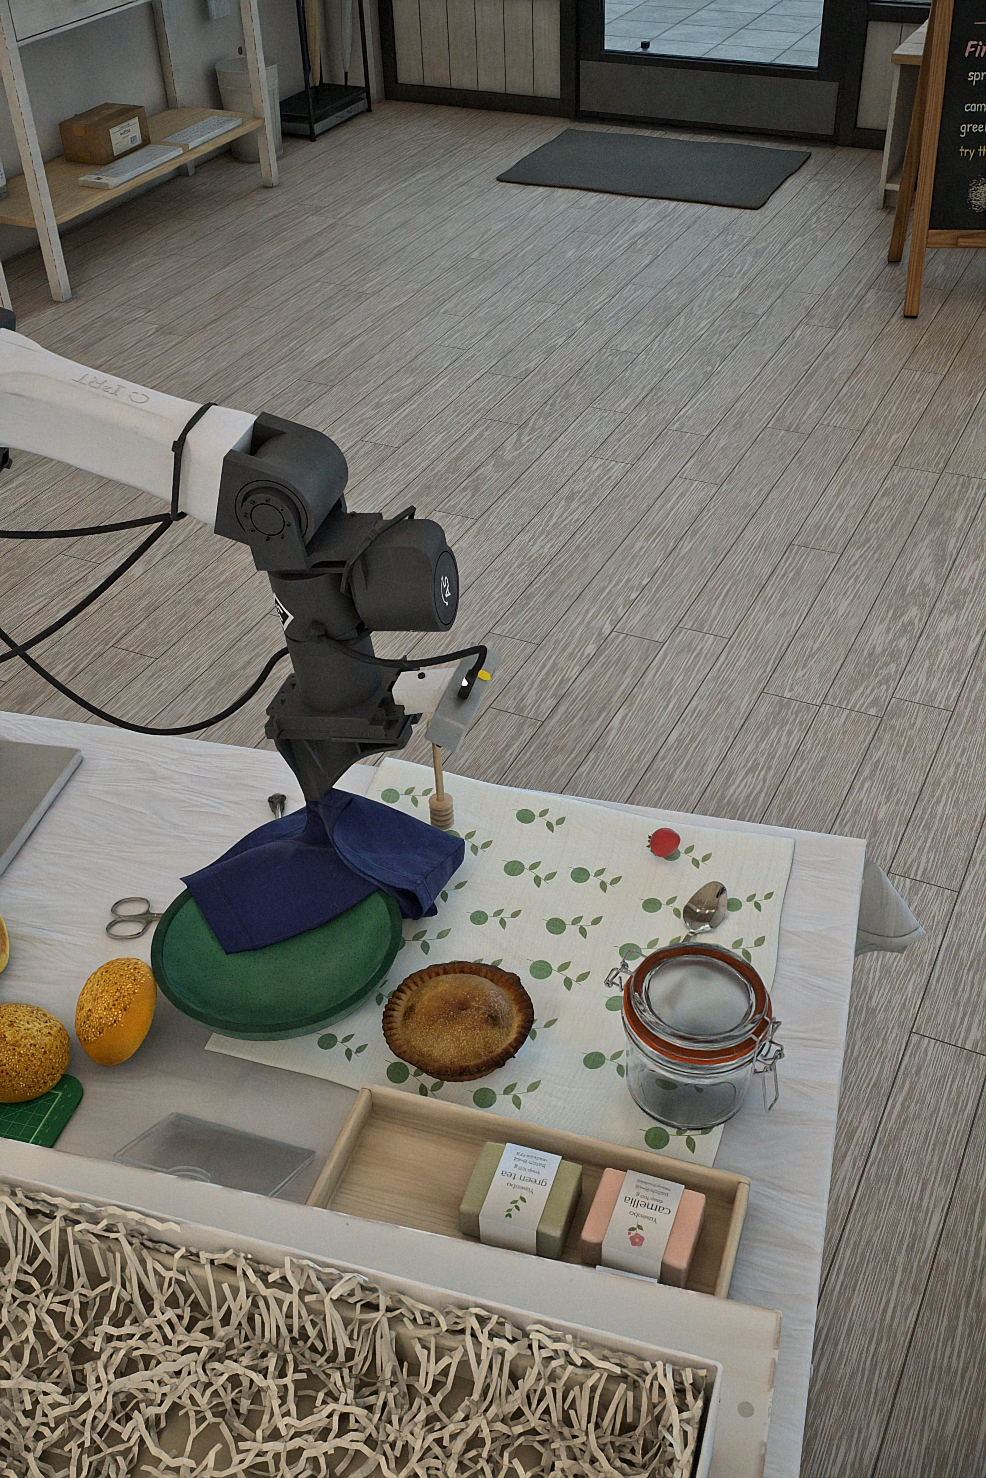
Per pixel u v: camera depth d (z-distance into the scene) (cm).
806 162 489.4
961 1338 160.3
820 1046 101.8
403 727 100.6
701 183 473.7
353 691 99.7
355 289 411.6
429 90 557.6
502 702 255.4
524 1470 57.7
